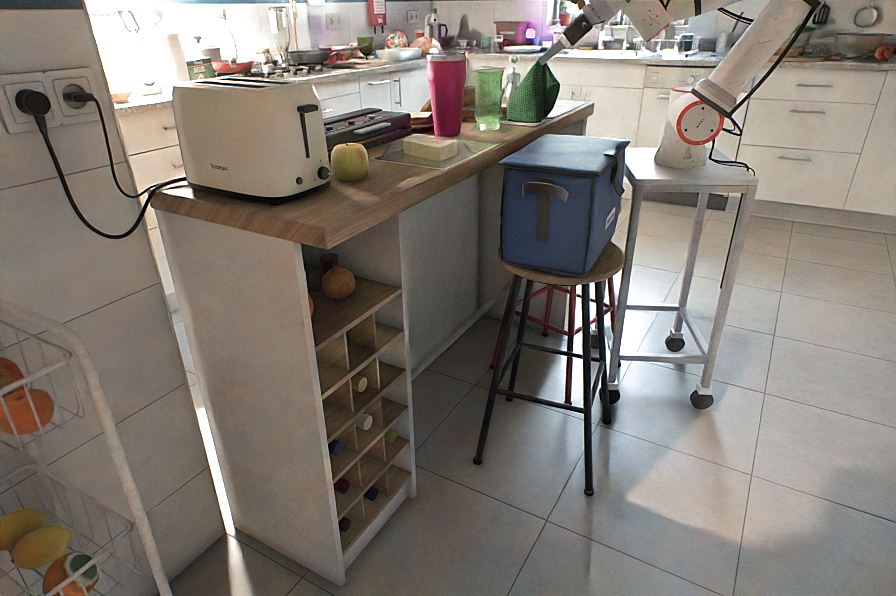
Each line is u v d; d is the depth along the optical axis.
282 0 3.423
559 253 1.349
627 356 1.896
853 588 1.373
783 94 3.297
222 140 1.011
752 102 3.386
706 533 1.511
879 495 1.623
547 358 2.249
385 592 1.372
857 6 3.439
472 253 2.395
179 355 1.280
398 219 1.250
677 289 2.767
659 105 3.626
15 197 0.945
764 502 1.602
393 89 3.576
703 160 1.726
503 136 1.525
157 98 2.331
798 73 3.226
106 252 1.091
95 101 0.953
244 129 0.977
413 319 2.089
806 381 2.097
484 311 2.170
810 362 2.205
